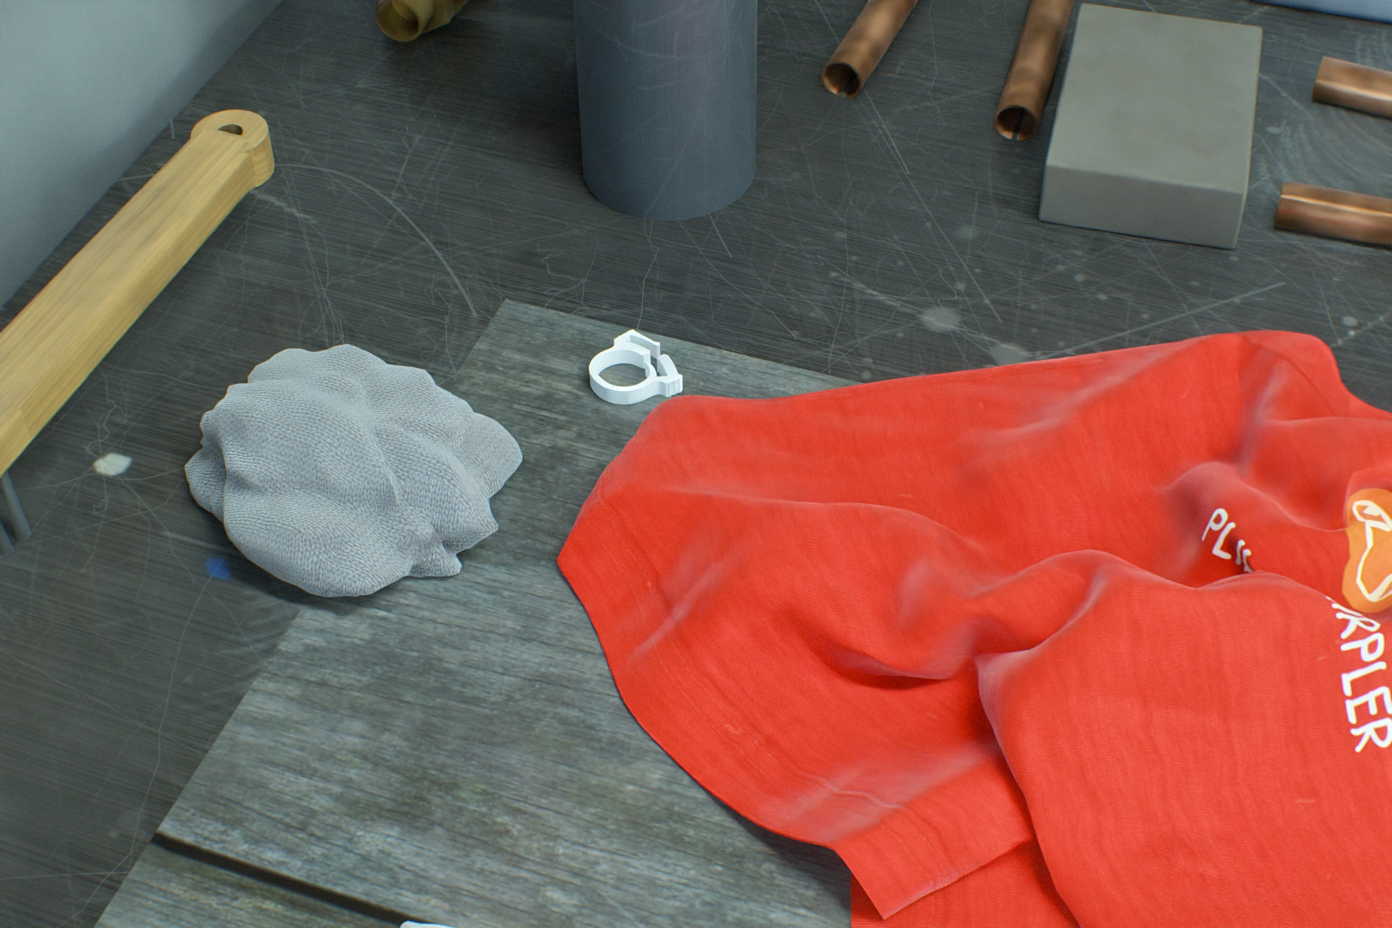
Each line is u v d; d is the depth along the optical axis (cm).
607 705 55.8
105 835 53.0
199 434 63.5
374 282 68.5
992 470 60.8
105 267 62.6
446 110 75.3
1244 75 72.2
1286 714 52.3
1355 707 52.1
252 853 52.5
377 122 74.8
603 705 55.8
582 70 68.5
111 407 64.4
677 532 57.8
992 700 52.9
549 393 64.5
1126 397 62.5
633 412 63.9
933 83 76.3
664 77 66.7
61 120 72.2
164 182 65.5
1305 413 61.1
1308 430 58.8
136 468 62.4
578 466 62.3
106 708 55.9
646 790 53.8
